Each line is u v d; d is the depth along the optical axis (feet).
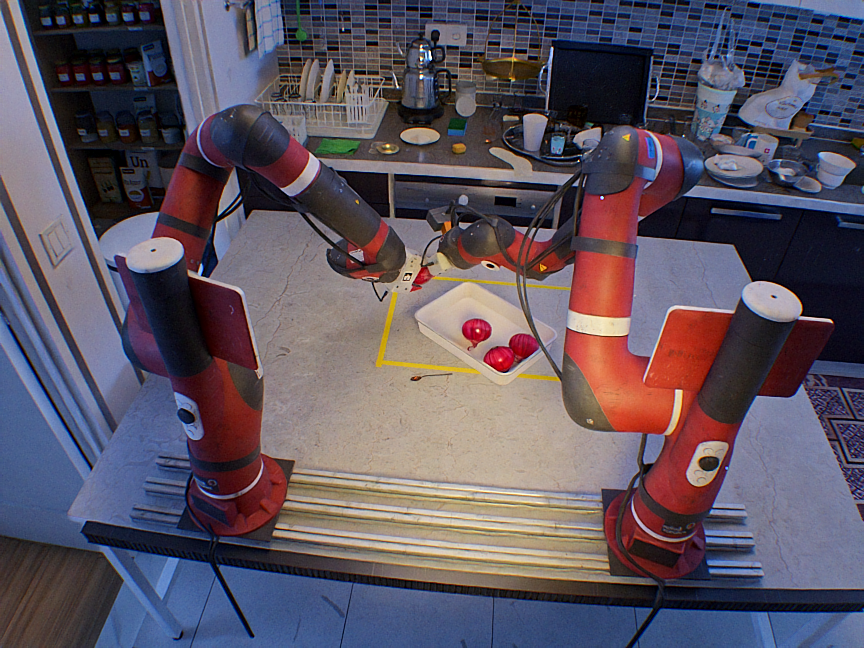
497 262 4.335
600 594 3.632
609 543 3.745
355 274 4.460
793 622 5.679
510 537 3.931
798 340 2.721
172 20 5.787
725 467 3.252
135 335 3.461
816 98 7.720
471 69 8.087
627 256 3.076
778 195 6.571
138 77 9.563
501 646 5.581
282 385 4.951
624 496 3.707
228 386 3.334
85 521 3.943
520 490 4.102
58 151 4.008
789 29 7.188
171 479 4.207
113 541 3.880
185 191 3.607
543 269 4.295
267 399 4.828
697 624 5.716
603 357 3.167
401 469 4.340
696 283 6.167
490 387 4.982
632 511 3.658
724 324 2.712
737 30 7.304
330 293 5.909
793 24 7.138
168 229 3.565
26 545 6.164
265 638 5.578
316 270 6.201
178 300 2.783
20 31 3.451
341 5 7.561
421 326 5.426
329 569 3.740
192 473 3.614
